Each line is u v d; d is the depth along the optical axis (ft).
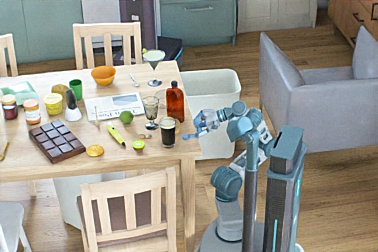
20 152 10.225
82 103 11.371
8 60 17.540
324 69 13.915
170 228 9.885
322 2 20.026
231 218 9.906
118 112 11.067
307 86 11.837
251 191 8.703
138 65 12.419
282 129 9.083
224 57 17.669
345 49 17.928
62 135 10.431
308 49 17.957
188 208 10.889
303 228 12.186
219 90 14.107
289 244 9.511
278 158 8.601
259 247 9.750
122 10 15.335
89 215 9.242
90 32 13.144
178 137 10.491
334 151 14.136
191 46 18.187
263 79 13.630
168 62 12.487
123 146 10.320
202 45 18.222
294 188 8.911
